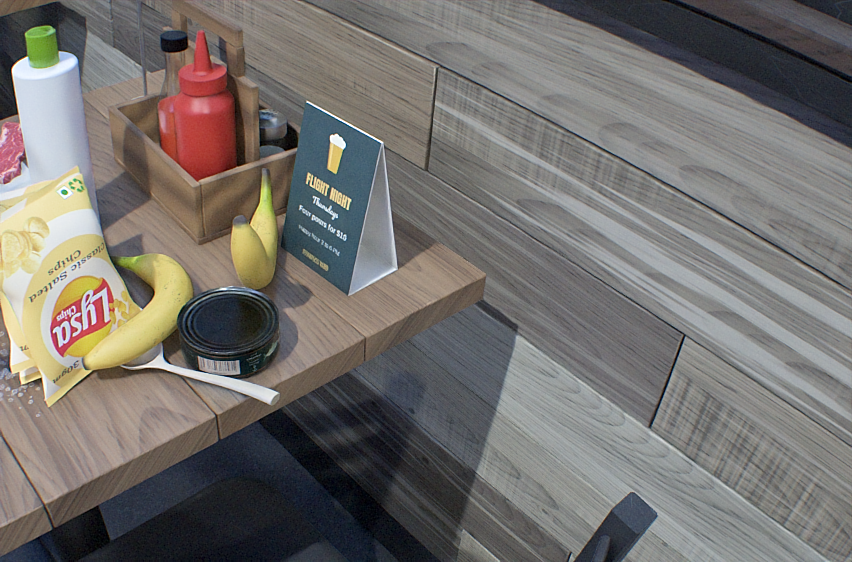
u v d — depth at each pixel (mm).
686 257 734
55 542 1015
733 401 756
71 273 627
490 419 1052
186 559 867
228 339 675
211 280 779
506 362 985
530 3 752
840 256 620
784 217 646
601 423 903
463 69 852
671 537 887
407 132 951
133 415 640
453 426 1121
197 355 667
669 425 829
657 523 896
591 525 983
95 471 593
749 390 737
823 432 690
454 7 825
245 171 808
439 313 800
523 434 1014
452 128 896
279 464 1561
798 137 609
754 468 765
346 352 729
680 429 820
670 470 850
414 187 986
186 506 924
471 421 1085
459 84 861
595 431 915
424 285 801
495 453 1073
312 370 708
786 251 658
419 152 950
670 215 729
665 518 883
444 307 801
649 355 813
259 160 819
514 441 1033
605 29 703
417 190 984
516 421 1015
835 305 636
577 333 878
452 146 908
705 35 612
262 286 732
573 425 939
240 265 683
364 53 952
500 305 954
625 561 961
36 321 610
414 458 1230
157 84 1095
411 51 904
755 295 693
